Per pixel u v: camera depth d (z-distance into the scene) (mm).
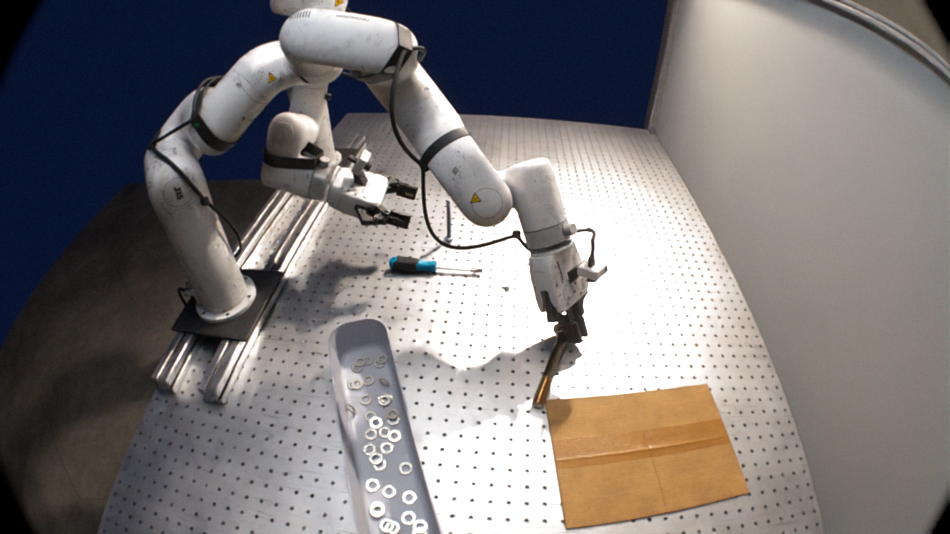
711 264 935
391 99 515
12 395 1188
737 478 554
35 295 1715
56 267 1909
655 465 582
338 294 836
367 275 879
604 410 656
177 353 655
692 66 1120
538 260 673
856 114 484
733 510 519
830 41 514
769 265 761
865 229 485
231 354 664
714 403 658
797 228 669
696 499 536
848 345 511
